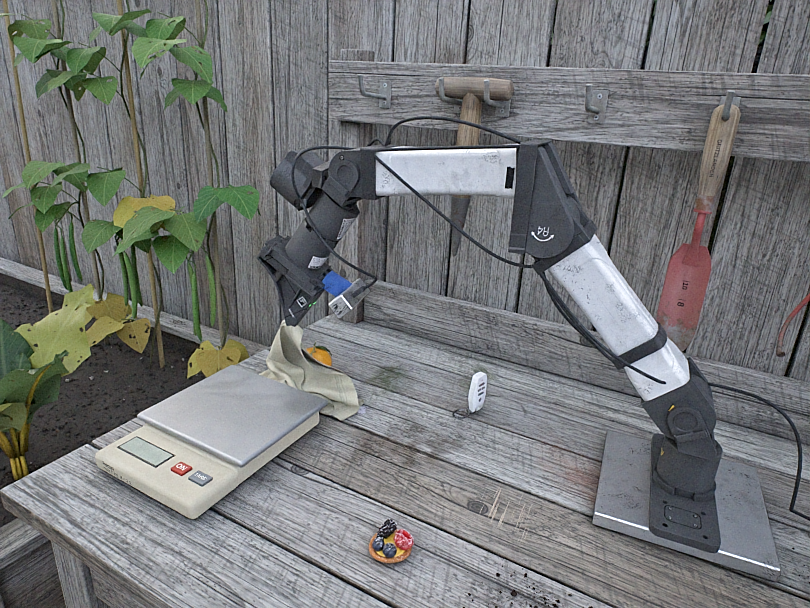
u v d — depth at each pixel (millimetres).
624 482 699
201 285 1527
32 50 1108
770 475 756
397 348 1064
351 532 627
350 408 856
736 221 859
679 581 585
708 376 865
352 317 1157
